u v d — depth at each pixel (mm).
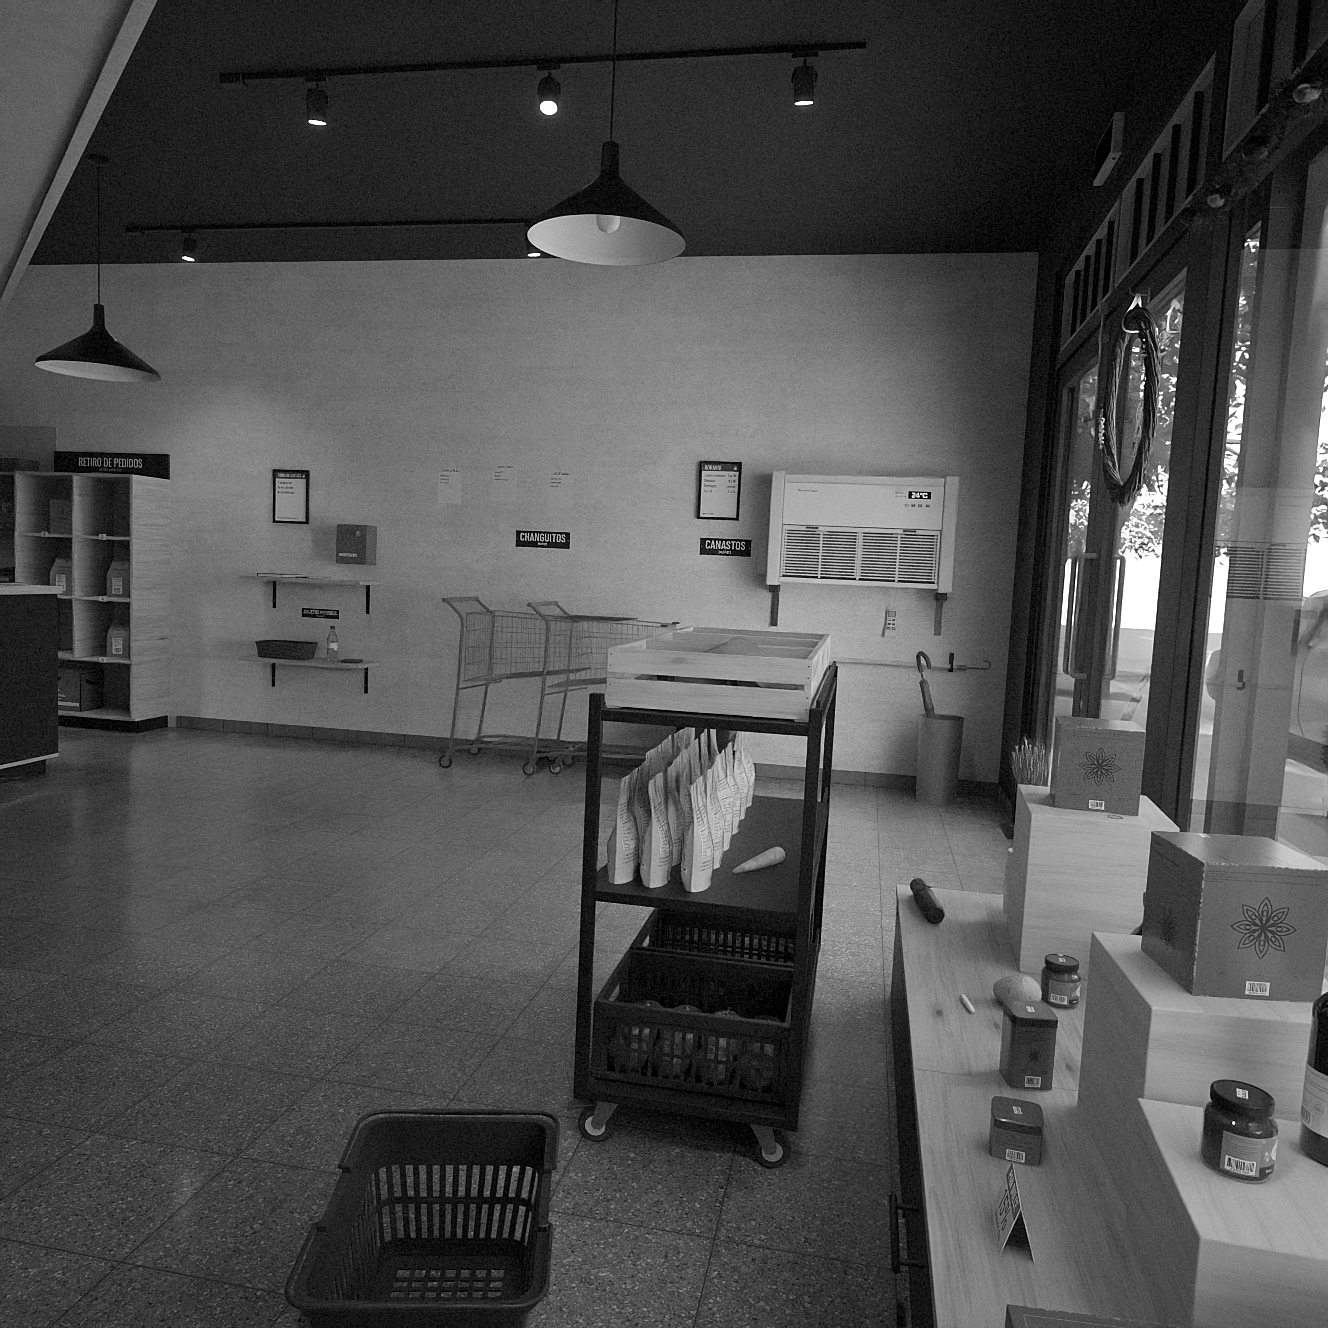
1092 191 4078
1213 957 1413
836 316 5655
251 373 6368
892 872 4121
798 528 5596
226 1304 1595
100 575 6540
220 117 4212
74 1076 2254
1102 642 3740
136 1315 1563
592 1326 1585
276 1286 1639
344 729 6423
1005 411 5522
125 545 6621
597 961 3049
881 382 5636
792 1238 1817
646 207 2440
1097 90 3639
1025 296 5457
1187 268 2863
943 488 5431
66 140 2741
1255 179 2142
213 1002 2653
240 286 6337
